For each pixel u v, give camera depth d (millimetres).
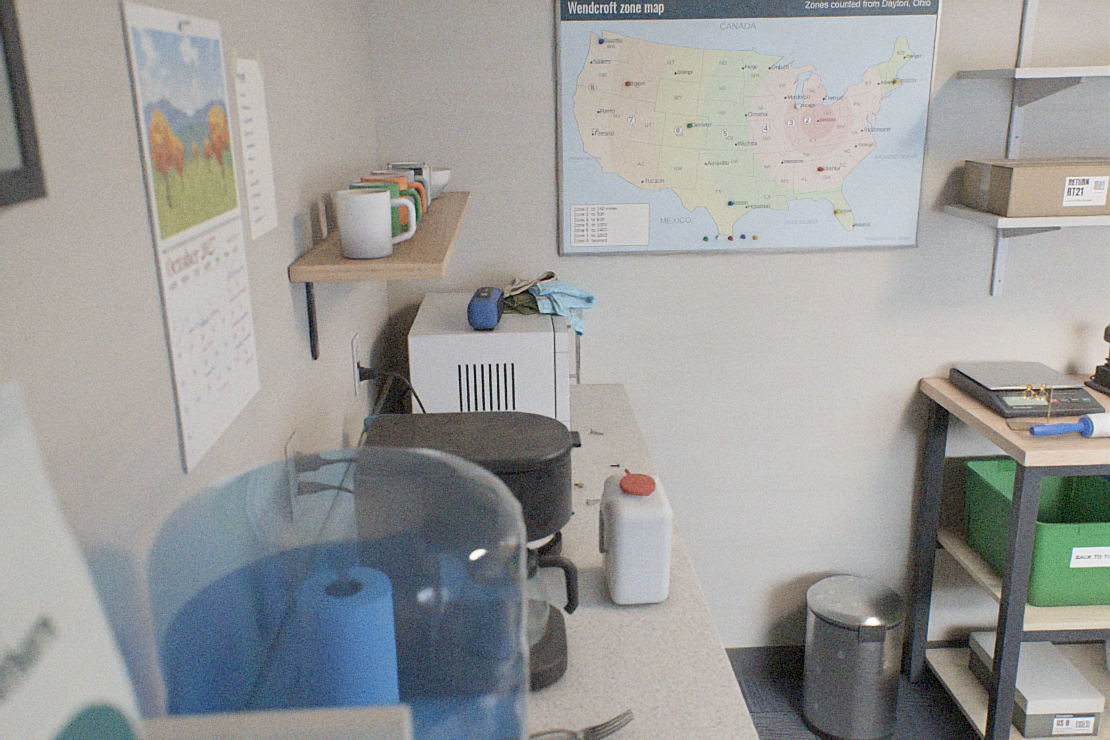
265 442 1260
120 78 831
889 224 2483
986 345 2600
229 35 1156
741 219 2460
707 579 2754
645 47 2333
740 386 2598
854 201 2462
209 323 1032
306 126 1569
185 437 949
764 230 2471
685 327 2544
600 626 1416
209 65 1061
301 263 1423
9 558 366
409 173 1798
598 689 1269
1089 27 2386
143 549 850
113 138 812
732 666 2833
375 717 523
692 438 2632
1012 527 2192
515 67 2342
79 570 403
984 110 2428
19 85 618
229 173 1121
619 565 1434
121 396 812
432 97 2352
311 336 1557
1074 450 2091
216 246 1064
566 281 2494
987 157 2461
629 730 1188
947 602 2812
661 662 1326
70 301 725
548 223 2450
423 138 2377
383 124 2364
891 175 2449
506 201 2430
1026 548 2184
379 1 2286
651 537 1418
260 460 1234
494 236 2453
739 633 2807
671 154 2406
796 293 2534
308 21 1612
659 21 2318
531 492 1188
